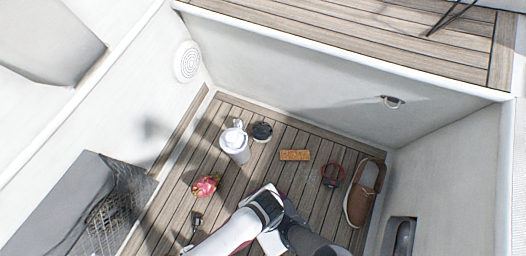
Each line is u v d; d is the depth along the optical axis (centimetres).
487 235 38.8
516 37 49.9
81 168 51.9
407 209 62.8
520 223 35.8
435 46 49.4
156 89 65.7
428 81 47.1
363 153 84.5
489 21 51.2
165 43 62.3
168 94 71.7
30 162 42.4
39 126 41.5
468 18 51.9
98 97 49.6
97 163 55.5
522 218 36.1
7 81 35.5
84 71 38.4
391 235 68.0
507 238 35.3
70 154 48.6
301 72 65.1
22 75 36.2
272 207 47.7
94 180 56.6
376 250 70.7
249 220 40.1
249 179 82.7
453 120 57.7
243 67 75.7
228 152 67.1
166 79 68.2
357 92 62.9
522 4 49.9
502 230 35.9
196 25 65.3
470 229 42.1
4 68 34.7
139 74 57.7
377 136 80.9
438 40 49.9
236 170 84.1
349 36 51.6
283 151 84.6
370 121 73.7
